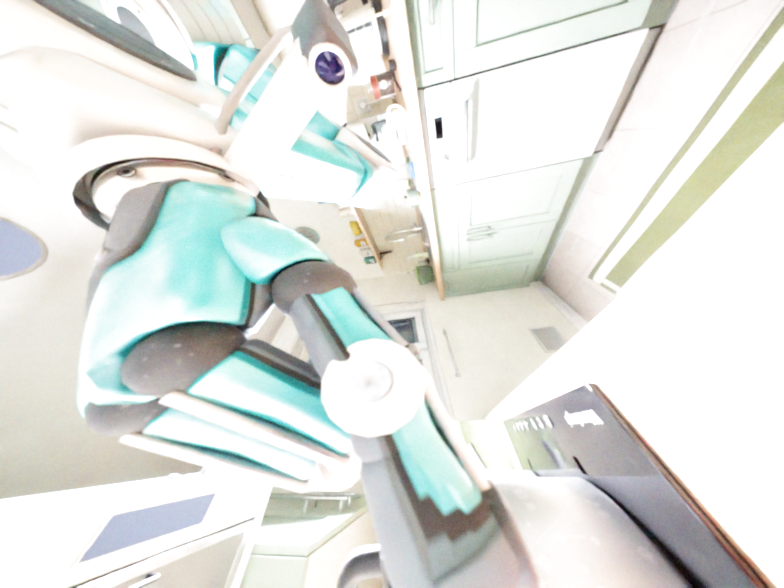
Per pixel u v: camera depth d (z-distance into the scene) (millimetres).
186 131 58
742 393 86
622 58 692
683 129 700
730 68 579
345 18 789
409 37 626
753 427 86
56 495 302
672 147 738
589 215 1142
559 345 1277
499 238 1323
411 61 665
